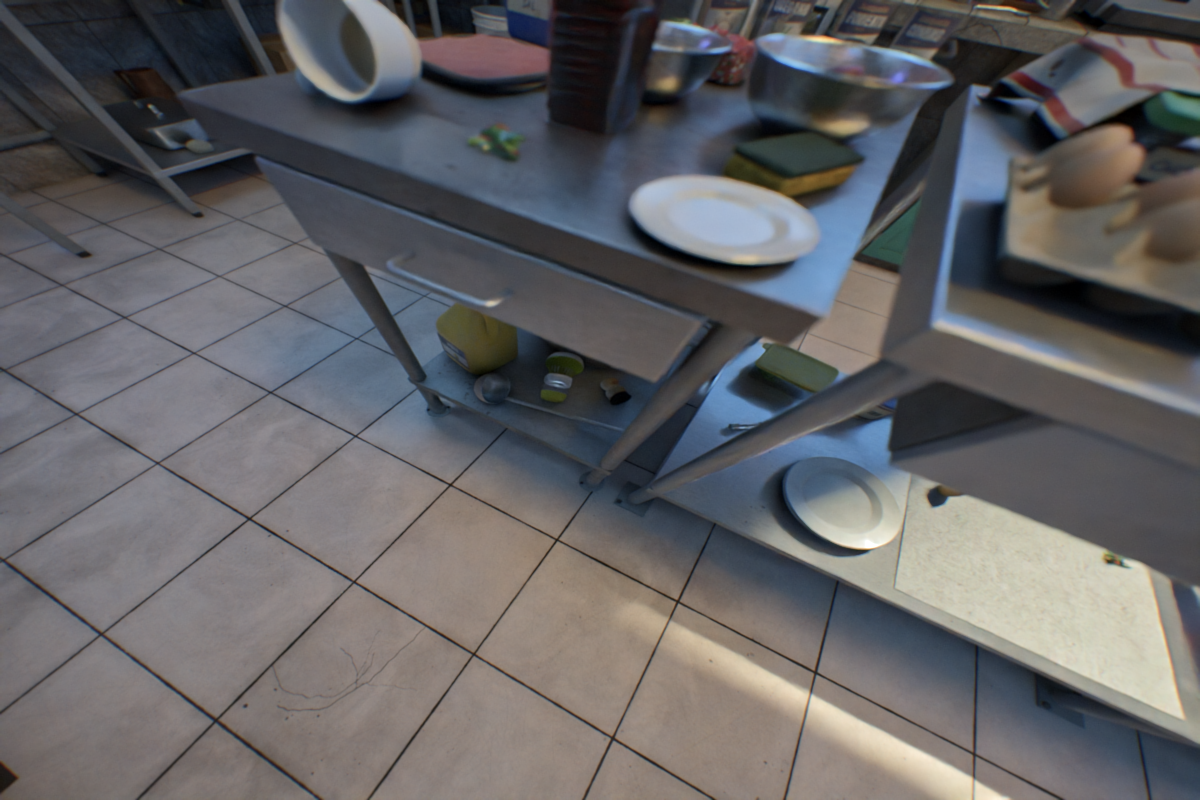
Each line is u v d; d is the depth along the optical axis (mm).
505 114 370
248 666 736
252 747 671
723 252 240
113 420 1006
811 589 910
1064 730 790
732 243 259
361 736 692
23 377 1057
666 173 326
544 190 290
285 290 1349
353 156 297
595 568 895
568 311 340
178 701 698
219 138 360
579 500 990
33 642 728
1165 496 233
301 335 1234
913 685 813
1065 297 230
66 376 1071
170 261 1384
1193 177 222
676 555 929
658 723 739
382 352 1222
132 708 687
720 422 926
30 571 795
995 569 769
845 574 738
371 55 359
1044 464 254
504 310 389
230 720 689
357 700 720
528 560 893
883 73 390
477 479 999
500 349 863
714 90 476
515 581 864
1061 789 734
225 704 701
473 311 755
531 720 725
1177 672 688
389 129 328
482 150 320
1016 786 731
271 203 1656
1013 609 726
